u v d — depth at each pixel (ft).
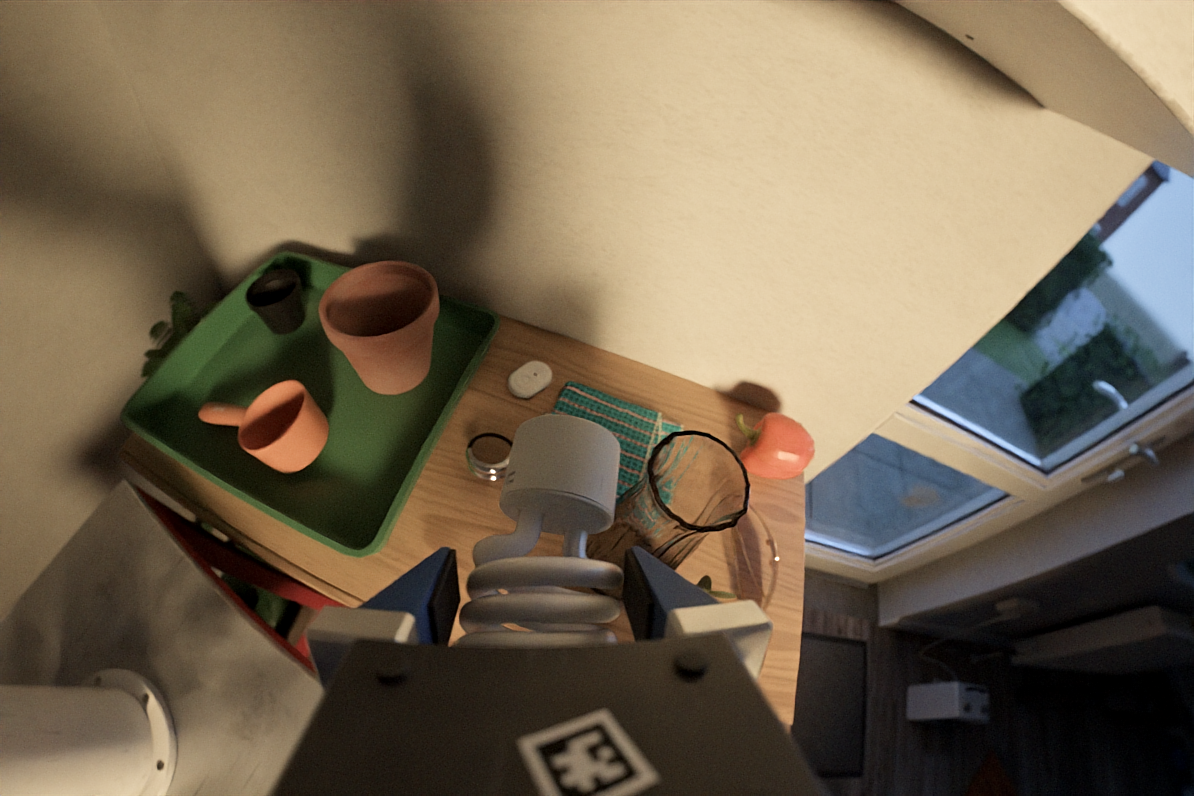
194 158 1.435
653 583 0.358
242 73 1.070
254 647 0.795
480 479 1.345
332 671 0.230
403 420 1.426
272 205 1.609
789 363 1.609
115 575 0.744
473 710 0.168
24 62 0.647
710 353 1.696
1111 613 2.629
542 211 1.384
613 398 1.639
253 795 0.590
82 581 0.692
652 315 1.628
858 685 3.555
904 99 0.771
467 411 1.517
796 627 1.275
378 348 1.174
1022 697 3.463
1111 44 0.216
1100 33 0.215
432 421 1.451
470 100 1.102
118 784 0.420
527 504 0.465
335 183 1.452
